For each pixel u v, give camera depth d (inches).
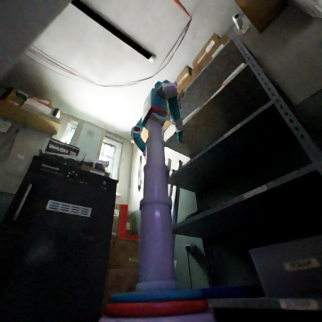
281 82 53.55
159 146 41.75
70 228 43.83
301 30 54.13
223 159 49.78
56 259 39.30
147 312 20.15
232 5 77.64
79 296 38.51
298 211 39.49
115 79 101.62
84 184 51.75
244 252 45.87
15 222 38.41
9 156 87.15
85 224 46.30
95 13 77.73
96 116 121.75
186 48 90.14
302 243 26.11
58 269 38.67
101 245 46.03
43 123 98.03
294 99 48.63
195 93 68.37
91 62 93.87
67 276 38.97
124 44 87.76
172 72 99.61
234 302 29.23
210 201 60.41
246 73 46.63
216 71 61.86
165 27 82.84
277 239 40.94
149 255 27.52
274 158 47.62
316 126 42.20
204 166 52.16
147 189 34.99
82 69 96.56
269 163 48.27
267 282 28.16
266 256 29.26
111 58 92.65
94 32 83.48
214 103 53.65
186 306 21.15
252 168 51.86
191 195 68.91
